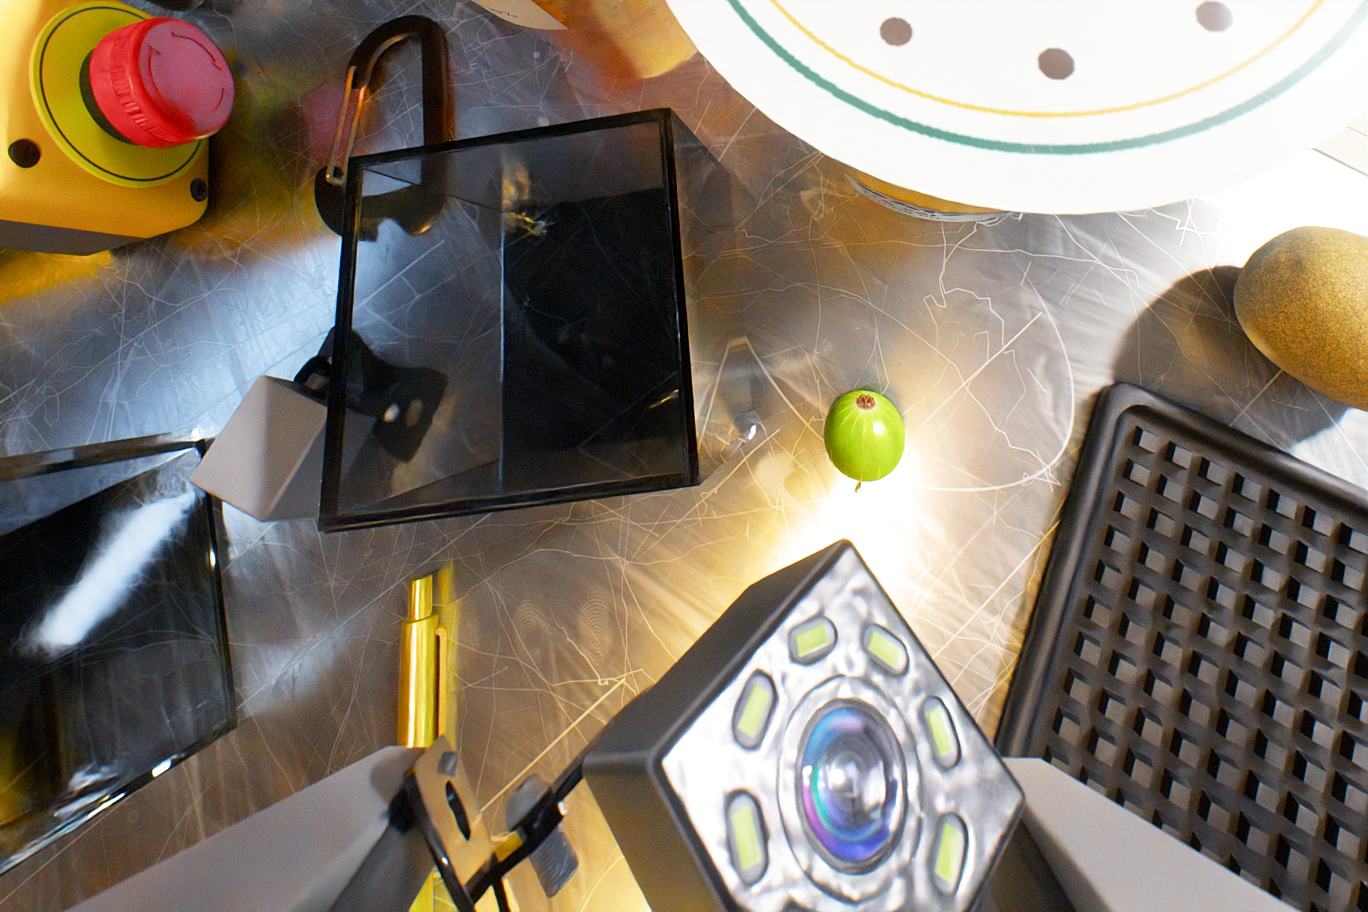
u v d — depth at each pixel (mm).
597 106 255
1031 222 226
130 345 244
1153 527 191
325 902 57
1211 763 175
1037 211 74
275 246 251
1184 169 74
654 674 197
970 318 219
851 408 198
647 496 212
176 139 228
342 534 217
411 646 198
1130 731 180
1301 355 177
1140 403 199
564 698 197
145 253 255
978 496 203
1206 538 188
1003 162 76
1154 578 190
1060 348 213
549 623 204
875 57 81
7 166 194
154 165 235
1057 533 198
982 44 80
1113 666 183
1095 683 184
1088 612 187
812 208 235
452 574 211
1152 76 77
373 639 207
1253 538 190
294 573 215
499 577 209
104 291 252
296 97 270
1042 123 77
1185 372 208
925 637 193
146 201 232
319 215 253
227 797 198
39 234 224
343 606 211
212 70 245
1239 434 195
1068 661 186
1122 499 194
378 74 269
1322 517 187
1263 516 192
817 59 82
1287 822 171
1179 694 181
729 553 205
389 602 210
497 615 206
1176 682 182
